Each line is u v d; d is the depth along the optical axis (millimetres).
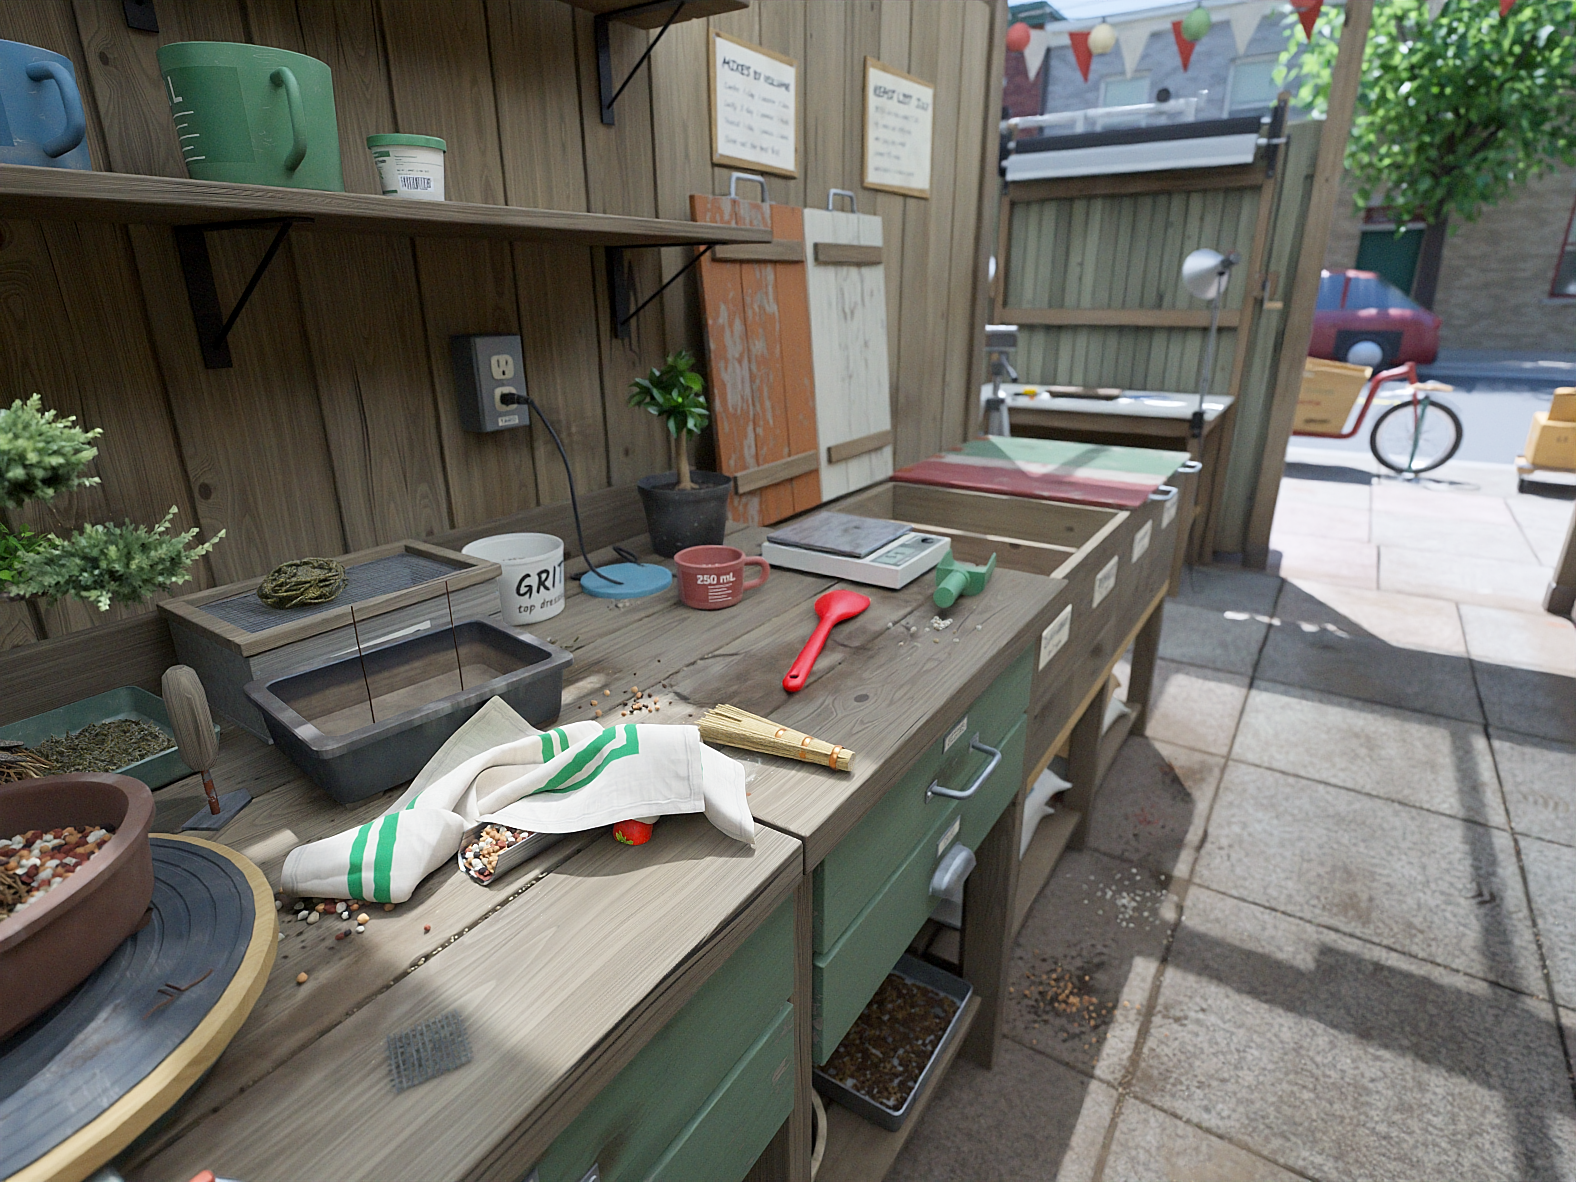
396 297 988
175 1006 409
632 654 915
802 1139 779
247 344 867
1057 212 3918
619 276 1265
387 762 647
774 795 659
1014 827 1247
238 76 665
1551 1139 1290
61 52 707
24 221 707
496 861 566
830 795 658
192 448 842
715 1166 627
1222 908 1772
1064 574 1345
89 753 704
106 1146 352
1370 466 5965
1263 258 3528
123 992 417
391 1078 426
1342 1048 1446
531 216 859
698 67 1332
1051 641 1337
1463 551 4084
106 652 772
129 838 426
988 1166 1257
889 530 1197
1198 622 3261
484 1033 452
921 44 1905
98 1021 401
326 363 934
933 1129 1313
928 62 1946
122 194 580
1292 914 1755
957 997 1351
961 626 981
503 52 1048
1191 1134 1302
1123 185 3691
